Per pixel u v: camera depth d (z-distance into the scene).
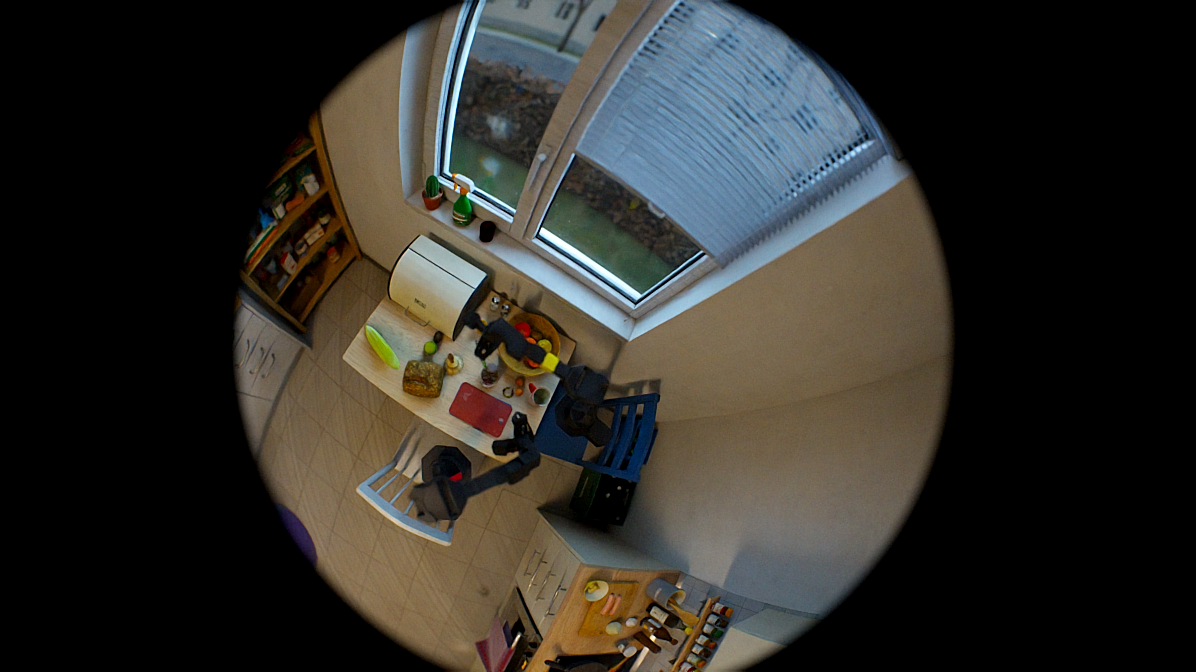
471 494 0.484
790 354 0.739
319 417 0.951
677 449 1.524
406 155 0.605
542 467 1.622
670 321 0.868
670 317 0.859
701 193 0.533
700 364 1.017
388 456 1.151
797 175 0.380
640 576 0.789
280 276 0.679
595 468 1.134
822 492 0.600
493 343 0.740
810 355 0.694
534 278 0.956
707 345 0.896
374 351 0.770
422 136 0.605
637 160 0.522
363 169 0.648
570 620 0.591
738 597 0.564
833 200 0.361
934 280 0.224
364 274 1.377
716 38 0.208
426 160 0.683
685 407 1.454
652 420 1.038
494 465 1.478
